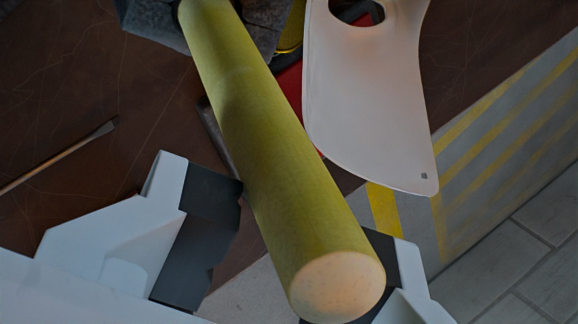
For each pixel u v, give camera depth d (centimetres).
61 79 34.1
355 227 11.0
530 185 246.8
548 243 237.0
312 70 35.4
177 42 20.1
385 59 39.5
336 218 10.9
